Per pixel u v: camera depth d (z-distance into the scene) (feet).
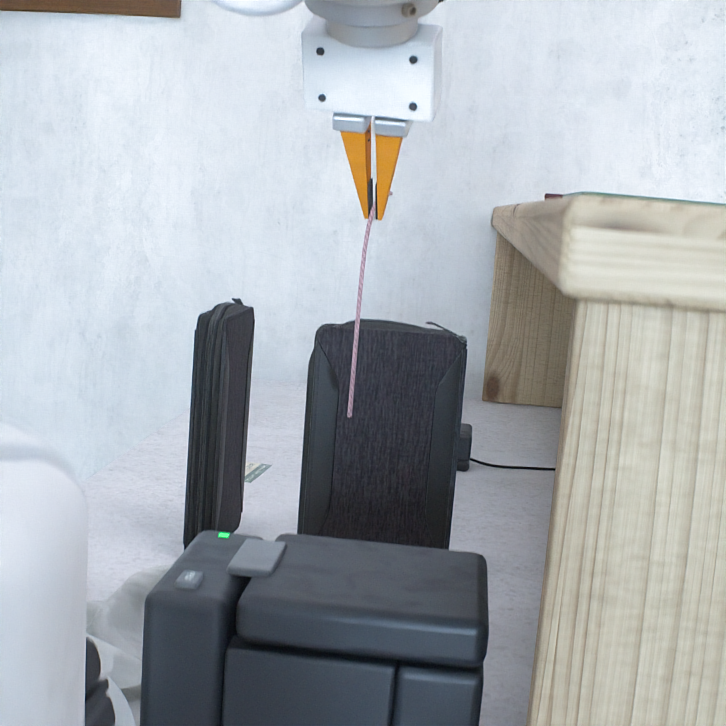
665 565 1.581
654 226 1.460
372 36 2.646
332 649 2.096
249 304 7.291
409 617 2.080
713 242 1.455
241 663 2.112
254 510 4.237
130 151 7.241
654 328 1.541
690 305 1.480
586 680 1.613
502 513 4.465
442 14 6.945
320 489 3.559
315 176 7.147
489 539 4.096
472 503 4.584
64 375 7.471
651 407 1.555
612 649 1.604
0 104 7.285
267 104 7.119
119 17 7.139
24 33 7.211
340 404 3.530
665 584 1.584
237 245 7.250
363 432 3.550
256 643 2.118
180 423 5.688
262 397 6.595
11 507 0.481
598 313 1.546
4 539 0.454
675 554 1.578
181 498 4.318
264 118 7.132
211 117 7.164
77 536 0.517
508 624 3.254
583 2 6.852
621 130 6.928
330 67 2.774
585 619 1.602
